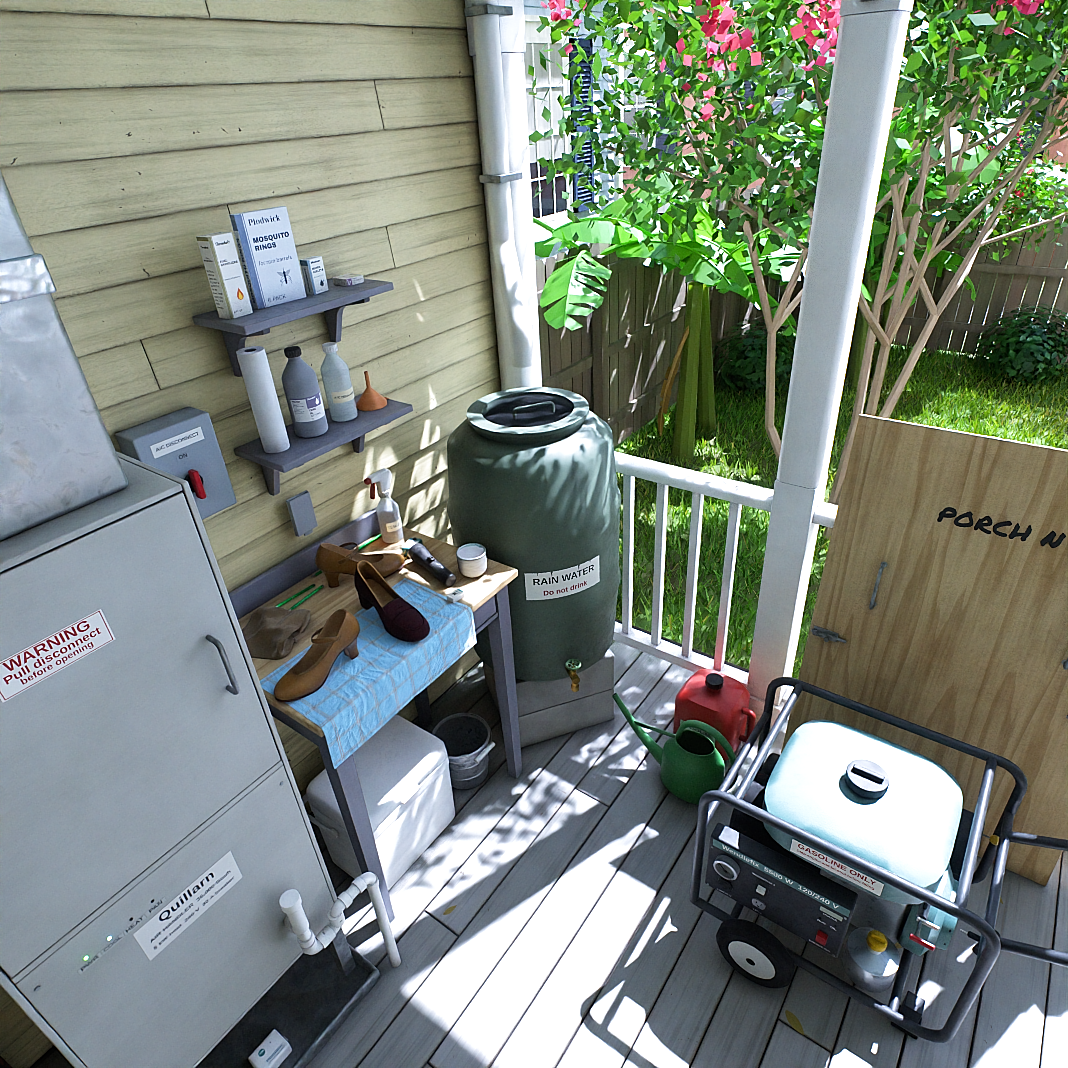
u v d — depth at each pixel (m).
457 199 2.163
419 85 1.942
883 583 2.020
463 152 2.132
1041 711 1.882
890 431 1.883
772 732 1.818
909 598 1.990
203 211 1.564
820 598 2.145
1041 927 1.929
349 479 2.113
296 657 1.745
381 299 2.029
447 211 2.139
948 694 2.011
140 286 1.500
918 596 1.974
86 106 1.335
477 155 2.180
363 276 1.952
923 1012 1.770
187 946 1.383
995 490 1.783
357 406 1.950
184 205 1.519
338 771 1.661
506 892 2.098
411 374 2.204
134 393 1.540
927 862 1.536
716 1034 1.754
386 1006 1.851
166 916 1.321
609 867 2.147
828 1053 1.707
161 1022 1.382
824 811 1.647
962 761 2.048
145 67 1.392
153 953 1.320
